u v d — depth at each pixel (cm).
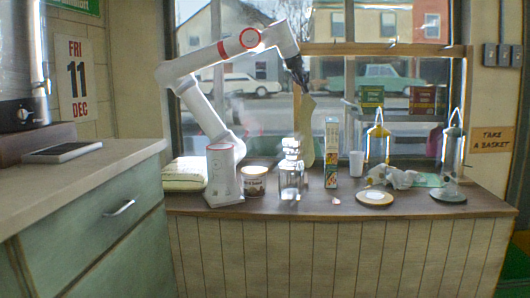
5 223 41.0
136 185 88.6
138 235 88.6
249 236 115.8
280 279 118.5
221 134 130.5
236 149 127.4
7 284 47.3
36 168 69.6
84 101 139.8
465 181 127.1
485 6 125.5
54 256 54.1
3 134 73.8
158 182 103.5
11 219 42.2
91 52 143.2
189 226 118.6
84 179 61.7
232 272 120.8
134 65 157.0
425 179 137.8
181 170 137.7
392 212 106.5
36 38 78.8
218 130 130.9
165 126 166.0
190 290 126.1
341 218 107.3
